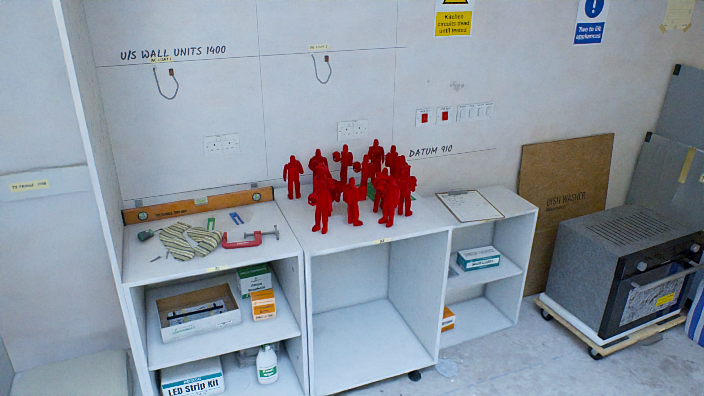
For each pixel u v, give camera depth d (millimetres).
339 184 2114
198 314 2065
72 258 2100
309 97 2184
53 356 2248
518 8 2368
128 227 1960
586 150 2849
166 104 1986
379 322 2551
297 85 2144
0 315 2087
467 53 2370
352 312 2619
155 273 1680
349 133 2308
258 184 2265
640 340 2672
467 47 2357
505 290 2792
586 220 2579
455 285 2504
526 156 2709
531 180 2769
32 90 1800
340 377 2222
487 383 2407
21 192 1869
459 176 2649
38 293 2108
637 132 2995
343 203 2163
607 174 2961
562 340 2676
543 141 2758
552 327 2770
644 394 2338
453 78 2398
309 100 2190
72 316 2204
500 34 2391
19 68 1757
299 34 2059
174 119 2021
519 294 2681
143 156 2036
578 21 2512
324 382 2195
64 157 1930
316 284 2533
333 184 1988
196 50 1945
